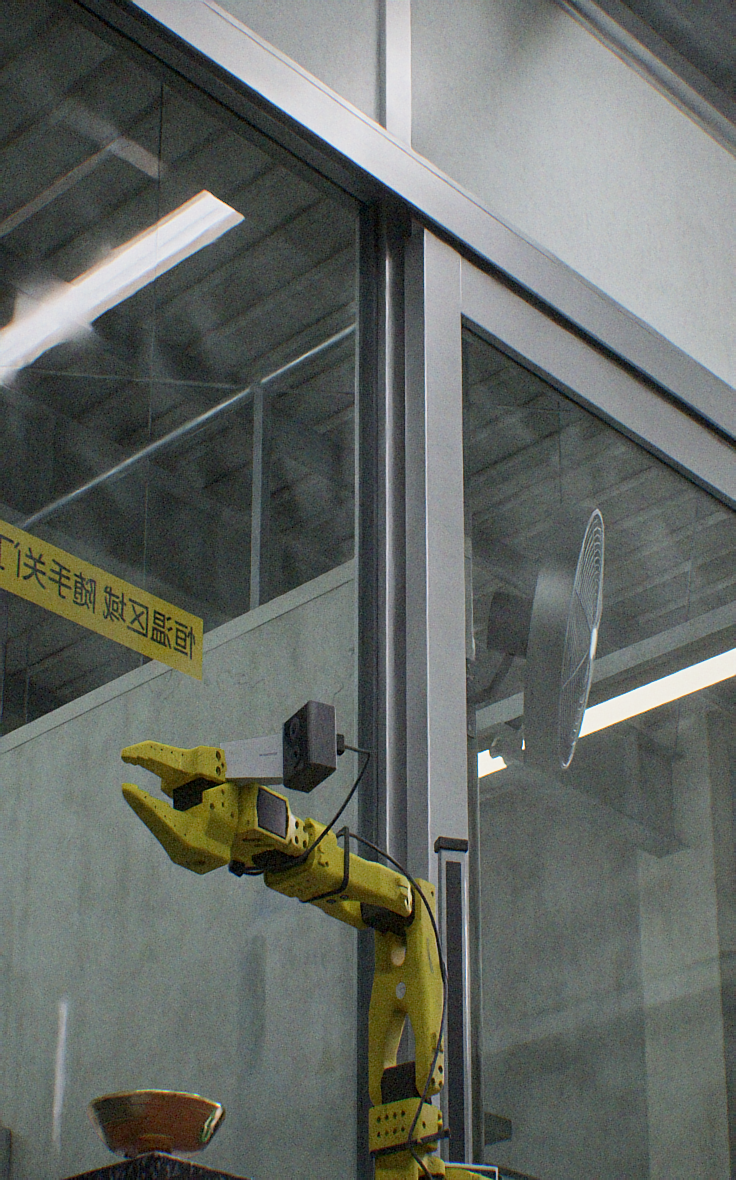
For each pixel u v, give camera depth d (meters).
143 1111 1.497
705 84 3.586
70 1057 5.203
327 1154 4.547
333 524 10.371
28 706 11.745
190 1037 4.925
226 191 8.305
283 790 4.903
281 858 1.732
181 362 9.163
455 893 2.250
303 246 8.586
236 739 5.056
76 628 11.252
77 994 5.240
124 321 8.971
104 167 8.188
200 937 4.981
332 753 1.655
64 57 7.689
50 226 8.484
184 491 9.734
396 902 1.803
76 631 11.279
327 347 5.240
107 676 11.707
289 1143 4.631
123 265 8.745
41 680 11.748
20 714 11.664
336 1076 4.581
